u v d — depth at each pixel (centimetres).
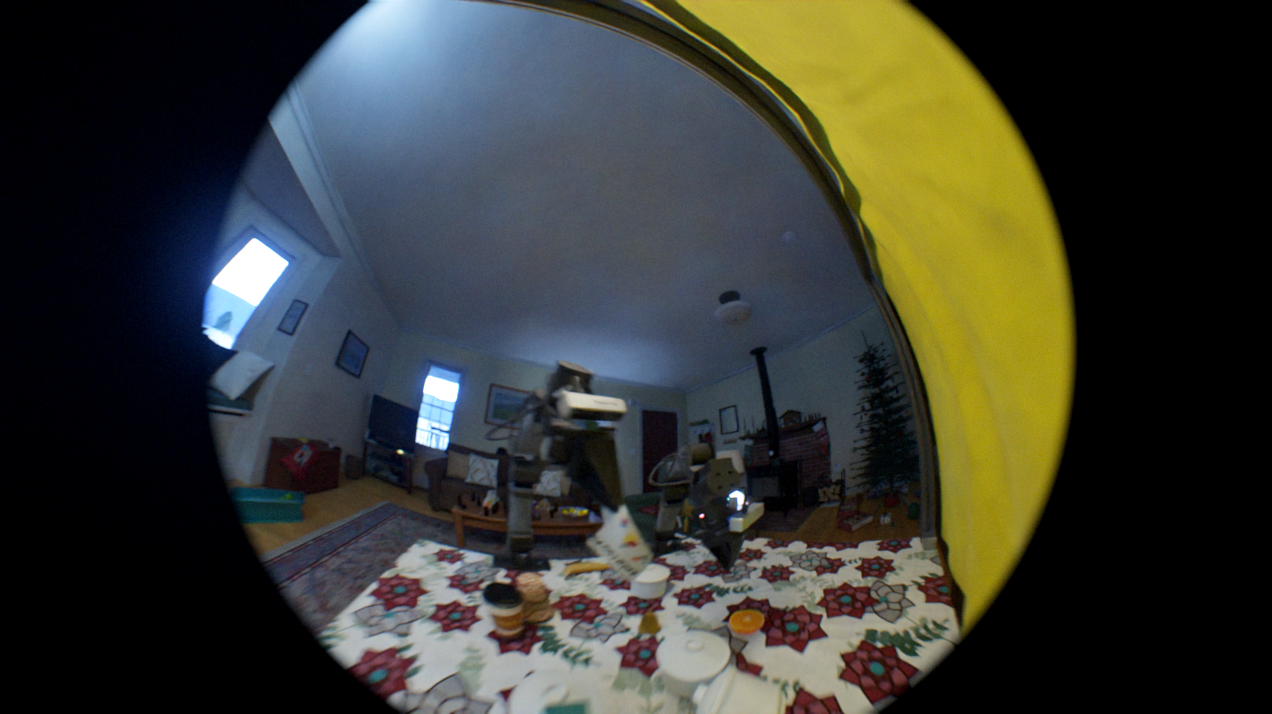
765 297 215.0
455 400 279.4
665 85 55.7
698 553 56.0
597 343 311.2
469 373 301.5
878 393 137.2
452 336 283.9
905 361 30.4
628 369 402.2
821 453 210.5
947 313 9.0
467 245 141.6
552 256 168.9
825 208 106.7
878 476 102.5
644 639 15.5
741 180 106.4
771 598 20.8
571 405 24.5
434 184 81.3
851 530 84.0
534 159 91.8
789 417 293.2
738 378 410.8
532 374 365.2
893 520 58.5
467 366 301.9
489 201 111.2
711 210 131.4
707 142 86.3
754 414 357.2
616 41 31.6
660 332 285.0
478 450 243.7
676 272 190.1
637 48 35.7
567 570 39.8
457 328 262.8
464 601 13.9
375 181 49.8
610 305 233.7
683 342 309.7
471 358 311.9
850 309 217.0
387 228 90.9
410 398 220.8
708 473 31.8
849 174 17.4
